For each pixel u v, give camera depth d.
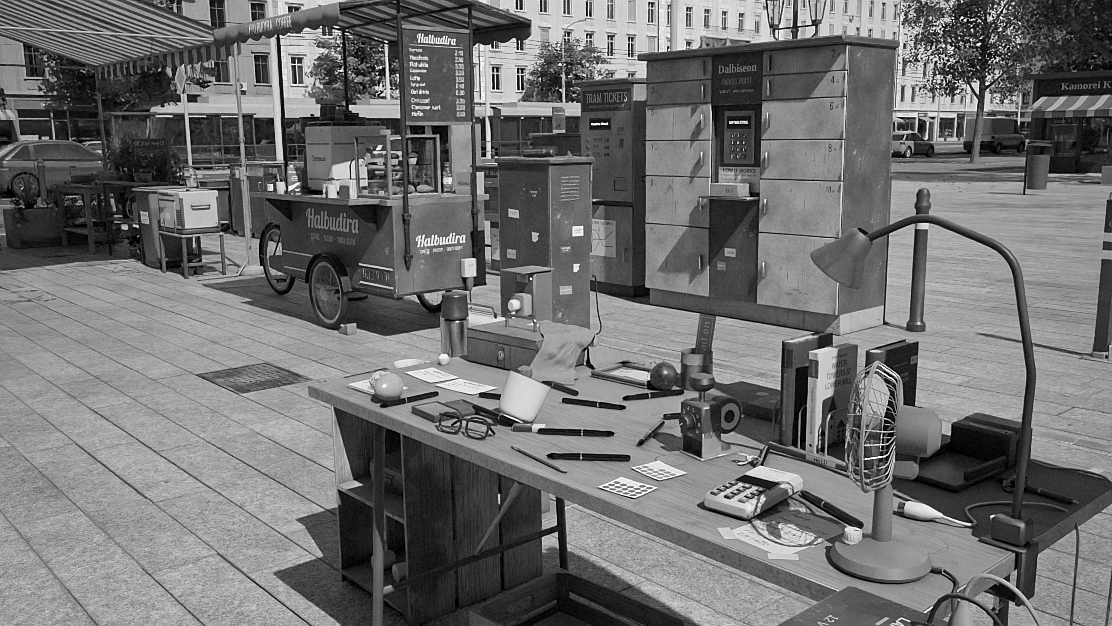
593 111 7.897
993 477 1.565
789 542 1.338
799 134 6.258
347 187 6.090
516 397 1.860
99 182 11.348
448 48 6.148
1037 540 1.344
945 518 1.387
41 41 11.336
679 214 7.116
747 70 6.503
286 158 7.242
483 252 6.574
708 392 2.034
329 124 6.684
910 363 1.613
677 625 2.231
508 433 1.847
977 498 1.491
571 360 2.323
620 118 7.679
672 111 7.039
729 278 6.849
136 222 10.433
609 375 2.228
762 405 1.928
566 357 2.316
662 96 7.093
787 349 1.681
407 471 2.520
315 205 6.810
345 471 2.822
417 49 5.999
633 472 1.625
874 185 6.328
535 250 5.833
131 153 11.646
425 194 6.218
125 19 9.278
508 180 5.940
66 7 9.398
